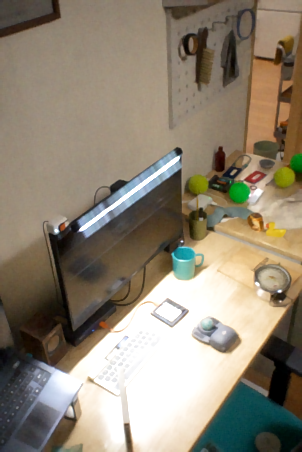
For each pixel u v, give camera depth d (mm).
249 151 3878
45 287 1526
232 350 1394
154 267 1711
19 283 1422
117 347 1414
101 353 1415
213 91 1940
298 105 3024
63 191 1445
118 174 1640
